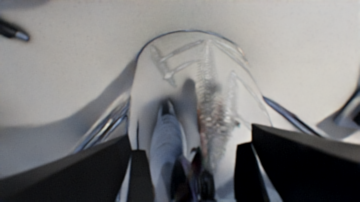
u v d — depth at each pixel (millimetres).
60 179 53
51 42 208
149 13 190
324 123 272
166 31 200
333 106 254
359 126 260
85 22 195
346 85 235
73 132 288
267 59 217
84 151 71
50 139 298
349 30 196
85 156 64
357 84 234
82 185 61
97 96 249
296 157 59
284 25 195
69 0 184
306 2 182
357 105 239
